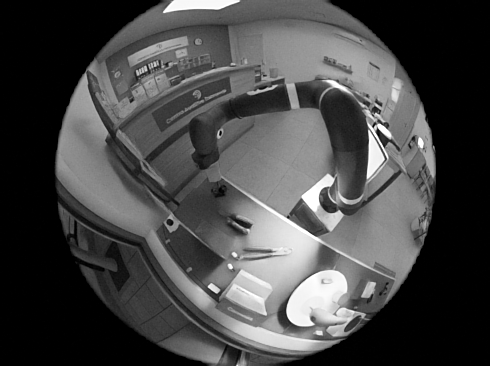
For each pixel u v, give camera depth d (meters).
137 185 0.793
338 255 0.401
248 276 0.368
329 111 0.177
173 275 0.387
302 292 0.301
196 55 2.019
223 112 0.400
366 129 0.145
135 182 0.787
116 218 0.308
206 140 0.355
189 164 1.310
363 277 0.258
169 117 0.837
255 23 1.513
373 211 0.958
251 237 0.525
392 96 1.571
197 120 0.317
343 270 0.341
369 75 0.974
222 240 0.520
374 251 0.652
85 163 0.169
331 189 0.627
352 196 0.267
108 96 0.892
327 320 0.094
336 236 0.929
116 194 0.374
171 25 0.702
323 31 0.870
